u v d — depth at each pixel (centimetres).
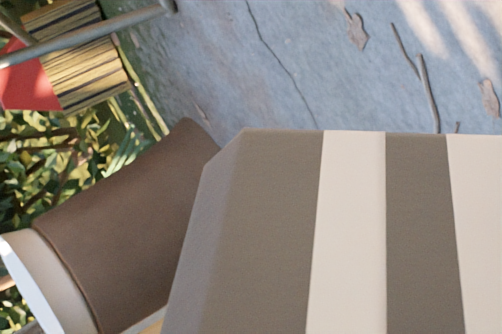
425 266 5.6
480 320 5.3
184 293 5.7
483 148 6.6
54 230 290.3
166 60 298.9
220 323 5.2
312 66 227.9
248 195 6.2
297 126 249.4
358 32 204.3
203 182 6.7
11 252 308.5
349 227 5.9
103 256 288.3
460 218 6.0
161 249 291.7
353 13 201.7
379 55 203.0
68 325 285.6
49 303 283.0
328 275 5.6
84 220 291.1
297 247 5.8
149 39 301.6
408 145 6.7
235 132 283.3
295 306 5.3
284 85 244.0
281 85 245.4
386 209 6.1
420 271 5.6
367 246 5.8
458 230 5.9
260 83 254.4
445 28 180.9
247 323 5.2
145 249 290.5
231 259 5.7
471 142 6.7
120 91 331.9
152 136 344.3
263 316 5.3
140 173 297.5
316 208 6.1
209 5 256.0
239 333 5.2
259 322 5.2
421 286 5.5
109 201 293.6
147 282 292.2
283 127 256.2
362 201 6.1
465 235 5.9
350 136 6.8
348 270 5.6
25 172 405.0
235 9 245.2
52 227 291.1
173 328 5.5
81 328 288.4
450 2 176.0
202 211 6.3
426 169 6.4
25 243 289.6
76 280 287.4
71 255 287.3
